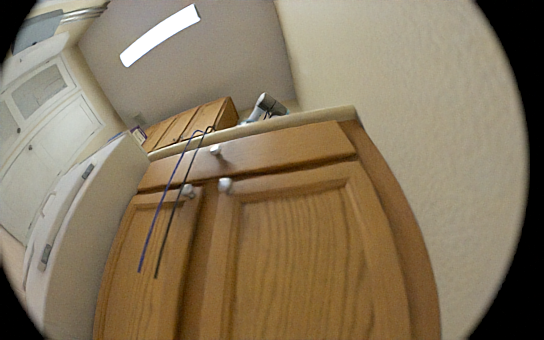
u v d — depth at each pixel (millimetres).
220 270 206
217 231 256
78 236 225
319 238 210
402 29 108
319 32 423
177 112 2055
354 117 383
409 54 121
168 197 352
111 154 391
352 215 215
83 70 1204
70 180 340
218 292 182
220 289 185
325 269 176
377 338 81
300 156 321
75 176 326
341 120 395
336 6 238
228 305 168
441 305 61
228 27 1282
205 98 1915
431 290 89
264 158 348
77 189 297
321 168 284
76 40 846
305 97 1170
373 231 178
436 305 68
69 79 1003
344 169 266
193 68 1614
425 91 120
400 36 120
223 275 200
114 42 1167
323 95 659
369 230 182
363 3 151
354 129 358
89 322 126
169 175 414
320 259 188
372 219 190
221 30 1304
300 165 329
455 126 84
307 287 167
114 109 1911
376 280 135
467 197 71
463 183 79
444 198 112
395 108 202
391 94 201
